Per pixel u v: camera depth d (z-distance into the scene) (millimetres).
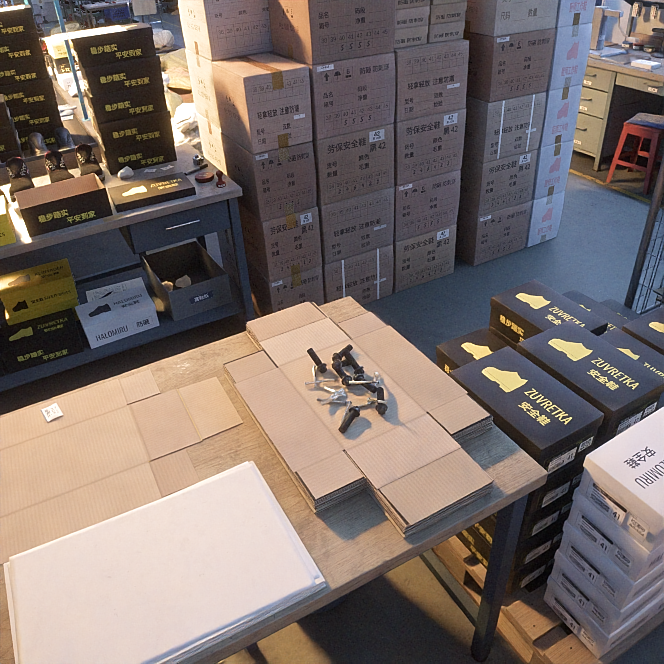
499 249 3492
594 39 4336
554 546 1646
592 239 3658
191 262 3209
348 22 2366
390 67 2561
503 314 2025
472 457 1233
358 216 2877
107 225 2311
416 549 1077
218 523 1104
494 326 2090
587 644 1517
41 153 3007
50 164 2615
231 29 2557
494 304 2045
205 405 1405
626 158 4767
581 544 1405
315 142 2585
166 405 1412
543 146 3255
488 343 2030
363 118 2622
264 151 2476
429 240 3188
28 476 1247
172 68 6202
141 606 973
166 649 912
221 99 2591
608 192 4228
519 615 1610
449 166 2998
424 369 1409
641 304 3054
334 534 1099
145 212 2360
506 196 3310
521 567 1600
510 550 1342
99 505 1177
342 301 1746
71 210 2261
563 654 1514
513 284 3275
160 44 8867
